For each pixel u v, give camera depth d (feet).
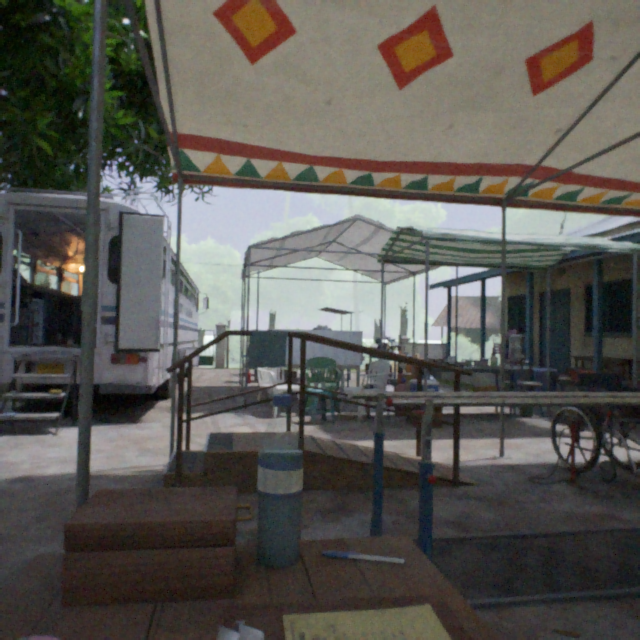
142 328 21.298
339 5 9.683
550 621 6.780
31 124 17.971
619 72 11.741
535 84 11.887
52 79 16.556
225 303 84.928
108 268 21.328
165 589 2.384
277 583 2.587
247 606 2.336
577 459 16.336
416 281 100.374
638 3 10.150
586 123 13.466
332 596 2.468
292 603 2.371
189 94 11.999
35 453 15.560
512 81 11.741
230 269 92.772
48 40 13.851
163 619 2.237
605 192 16.438
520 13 10.034
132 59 22.346
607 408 13.813
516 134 13.568
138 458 15.206
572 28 10.423
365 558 2.870
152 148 26.508
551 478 13.961
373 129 12.816
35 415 18.468
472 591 7.504
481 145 13.892
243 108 12.297
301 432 12.254
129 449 16.369
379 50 10.661
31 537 9.188
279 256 33.190
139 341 21.252
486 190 16.478
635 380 21.821
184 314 35.832
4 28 13.677
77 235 29.055
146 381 21.477
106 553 2.353
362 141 13.351
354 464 12.600
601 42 10.914
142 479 13.018
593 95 12.458
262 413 24.730
